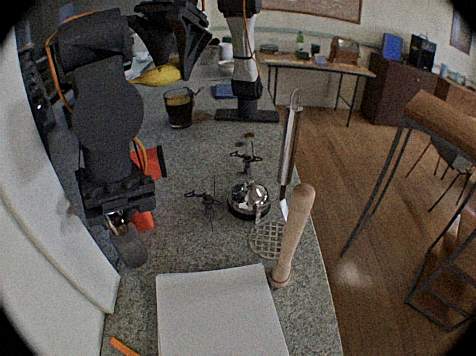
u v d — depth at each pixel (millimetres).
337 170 2027
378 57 2356
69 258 219
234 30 520
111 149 167
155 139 676
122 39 190
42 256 187
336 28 2349
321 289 352
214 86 978
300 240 429
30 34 2917
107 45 182
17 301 127
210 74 1133
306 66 2097
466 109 2428
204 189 526
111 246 402
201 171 571
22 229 161
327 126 2617
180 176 556
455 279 889
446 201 1717
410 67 2184
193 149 638
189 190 522
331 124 2660
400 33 2282
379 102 2515
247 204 445
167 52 334
